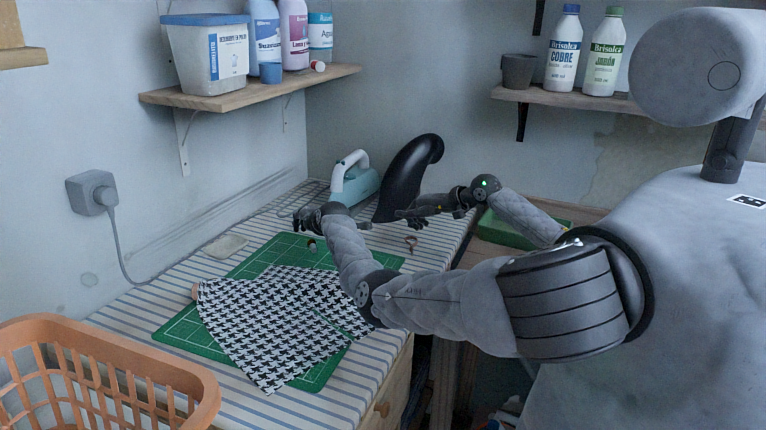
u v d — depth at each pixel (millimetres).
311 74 1229
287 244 1216
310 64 1270
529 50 1252
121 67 924
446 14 1300
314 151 1650
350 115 1540
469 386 1691
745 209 449
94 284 961
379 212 1343
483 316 470
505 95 1145
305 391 775
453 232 1308
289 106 1506
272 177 1495
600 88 1109
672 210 458
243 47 1000
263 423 714
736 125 497
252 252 1179
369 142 1551
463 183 1476
